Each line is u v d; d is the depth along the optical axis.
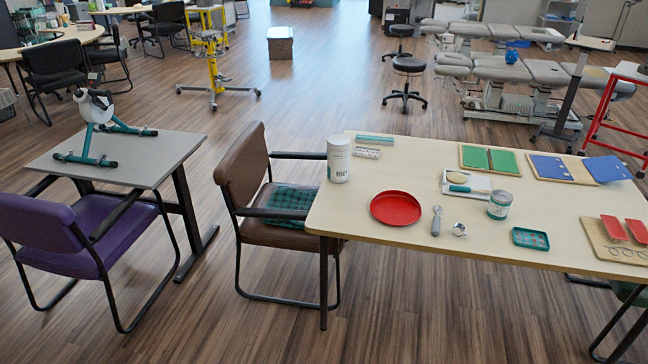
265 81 5.117
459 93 3.954
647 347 1.838
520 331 1.940
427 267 2.323
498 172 1.831
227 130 3.873
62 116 4.178
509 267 2.321
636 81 2.916
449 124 4.033
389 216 1.554
